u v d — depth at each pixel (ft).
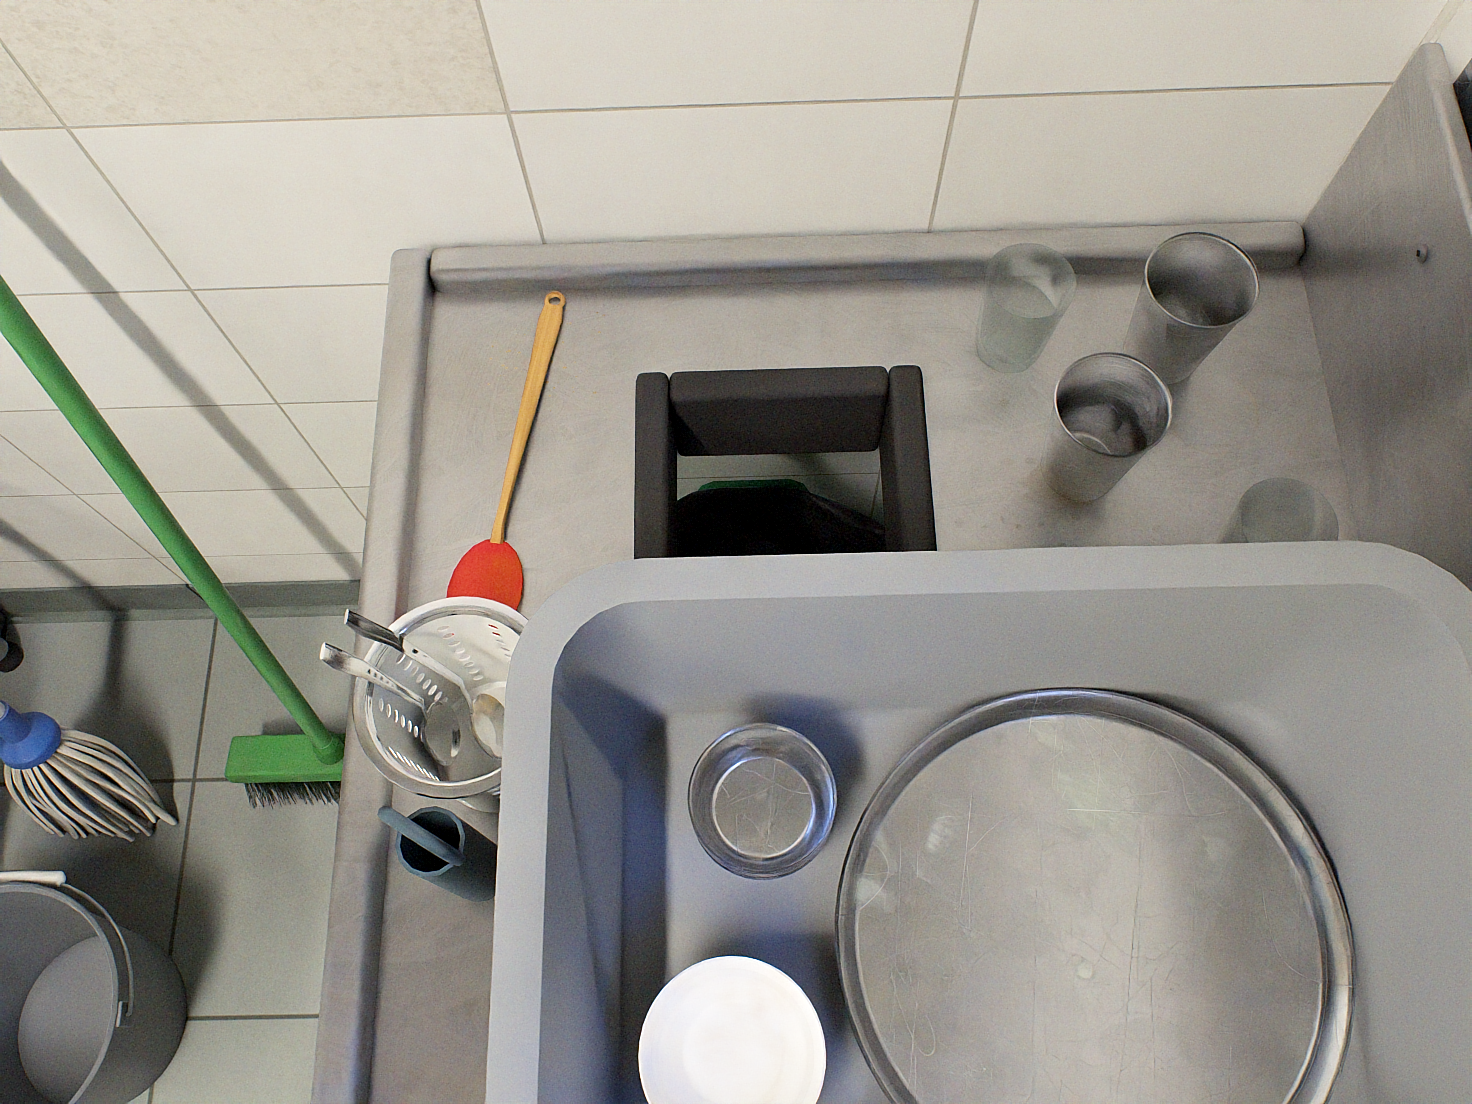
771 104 2.781
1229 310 2.869
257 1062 5.147
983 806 2.603
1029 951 2.497
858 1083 2.462
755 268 3.095
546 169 2.975
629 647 2.403
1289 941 2.490
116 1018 4.437
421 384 3.034
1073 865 2.555
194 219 3.131
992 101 2.784
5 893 4.648
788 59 2.654
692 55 2.639
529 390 3.024
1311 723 2.610
